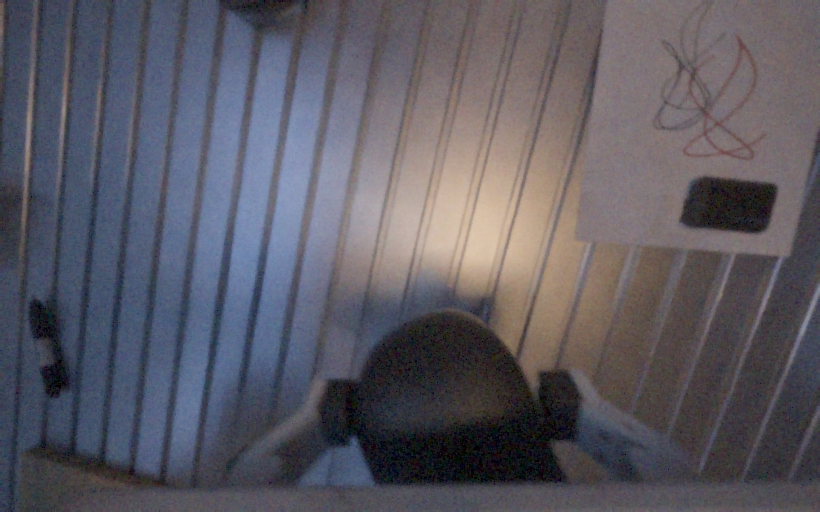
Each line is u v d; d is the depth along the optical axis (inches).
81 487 16.76
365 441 4.13
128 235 15.55
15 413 17.55
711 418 14.20
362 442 4.16
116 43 14.51
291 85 14.35
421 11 13.13
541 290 13.95
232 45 14.02
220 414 16.19
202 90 14.38
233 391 15.97
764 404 13.86
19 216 16.00
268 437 3.86
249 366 15.73
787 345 13.52
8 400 17.35
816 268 13.14
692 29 12.27
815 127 12.24
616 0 12.40
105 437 17.30
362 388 4.39
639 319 13.69
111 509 2.91
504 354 4.15
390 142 13.85
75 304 16.27
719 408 13.95
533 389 14.49
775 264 13.04
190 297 15.61
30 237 16.08
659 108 12.68
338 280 14.78
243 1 12.36
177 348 16.12
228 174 14.71
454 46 13.16
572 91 12.93
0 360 17.10
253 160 14.52
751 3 11.99
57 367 16.59
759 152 12.52
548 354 14.24
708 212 11.76
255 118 14.29
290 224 14.70
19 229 16.09
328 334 15.14
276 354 15.51
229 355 15.76
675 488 2.63
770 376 13.44
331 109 13.93
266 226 15.02
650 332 14.16
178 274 15.53
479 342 4.22
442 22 13.10
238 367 15.79
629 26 12.46
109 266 15.84
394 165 14.31
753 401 13.63
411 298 14.61
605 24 12.53
